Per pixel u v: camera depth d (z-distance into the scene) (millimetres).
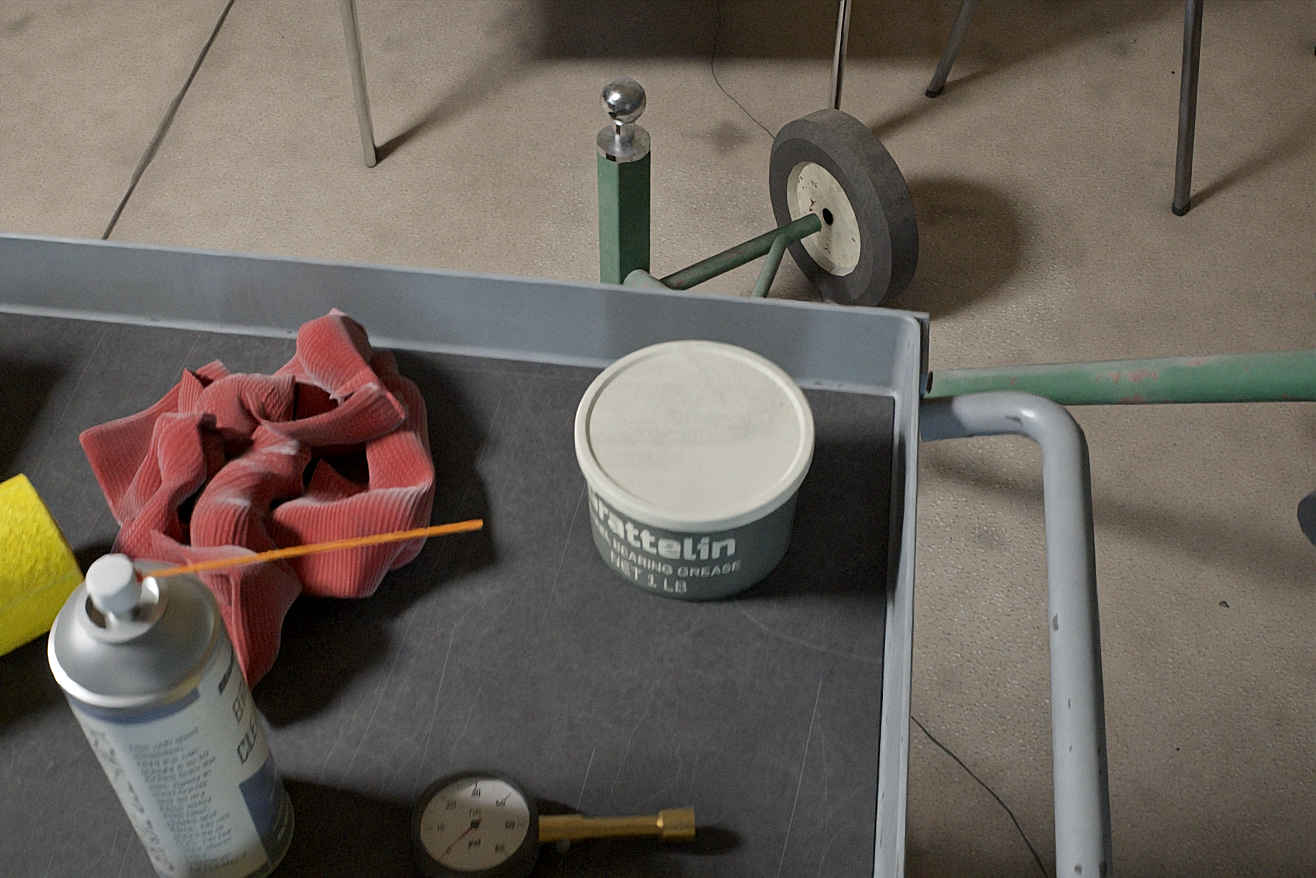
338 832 709
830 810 719
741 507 739
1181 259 2150
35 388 885
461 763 733
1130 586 1791
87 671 567
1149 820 1599
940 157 2286
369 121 2206
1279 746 1655
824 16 2515
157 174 2250
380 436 824
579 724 747
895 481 845
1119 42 2480
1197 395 1079
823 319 854
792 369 886
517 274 2117
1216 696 1696
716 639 779
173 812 630
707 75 2409
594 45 2457
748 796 723
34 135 2309
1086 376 1183
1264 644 1740
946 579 1796
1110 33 2496
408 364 898
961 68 2428
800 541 819
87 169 2258
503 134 2311
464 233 2170
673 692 759
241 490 779
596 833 696
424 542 791
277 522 781
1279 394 1010
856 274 1985
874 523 827
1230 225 2197
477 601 792
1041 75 2419
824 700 757
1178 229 2190
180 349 905
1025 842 1583
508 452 856
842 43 2112
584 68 2418
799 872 699
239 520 756
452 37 2470
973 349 2033
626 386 791
